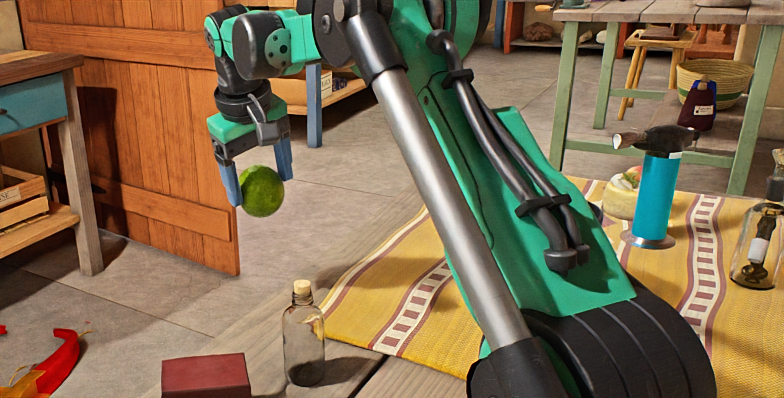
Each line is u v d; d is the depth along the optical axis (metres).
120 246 2.704
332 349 0.700
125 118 2.493
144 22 2.260
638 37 3.719
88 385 1.876
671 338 0.260
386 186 3.123
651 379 0.251
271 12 0.536
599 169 3.154
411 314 0.747
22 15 2.712
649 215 0.846
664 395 0.251
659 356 0.255
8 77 1.999
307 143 3.811
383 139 3.790
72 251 2.689
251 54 0.525
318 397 0.630
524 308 0.280
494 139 0.297
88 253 2.436
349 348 0.700
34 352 2.044
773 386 0.601
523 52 5.836
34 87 2.101
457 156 0.310
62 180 2.882
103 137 2.622
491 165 0.299
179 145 2.347
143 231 2.651
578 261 0.275
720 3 2.522
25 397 1.806
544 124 3.862
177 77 2.243
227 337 0.733
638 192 0.857
